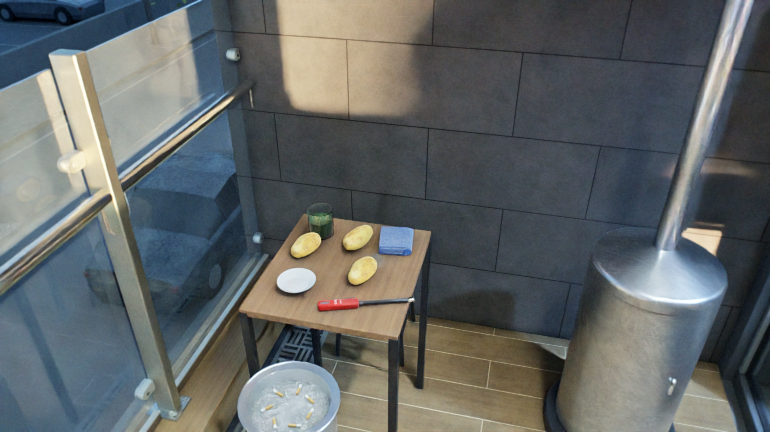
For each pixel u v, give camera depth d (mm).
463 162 2172
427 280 1975
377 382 2294
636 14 1768
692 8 1722
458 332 2528
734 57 1366
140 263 1649
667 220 1621
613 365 1750
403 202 2328
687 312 1578
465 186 2223
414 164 2226
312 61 2106
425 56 1996
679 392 1792
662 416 1825
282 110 2241
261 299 1611
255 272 2521
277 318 1559
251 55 2151
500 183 2180
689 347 1663
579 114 1972
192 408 1968
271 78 2181
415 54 2001
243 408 1446
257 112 2273
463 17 1898
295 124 2260
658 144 1960
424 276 1969
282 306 1587
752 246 2068
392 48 2010
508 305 2471
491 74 1974
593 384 1838
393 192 2314
